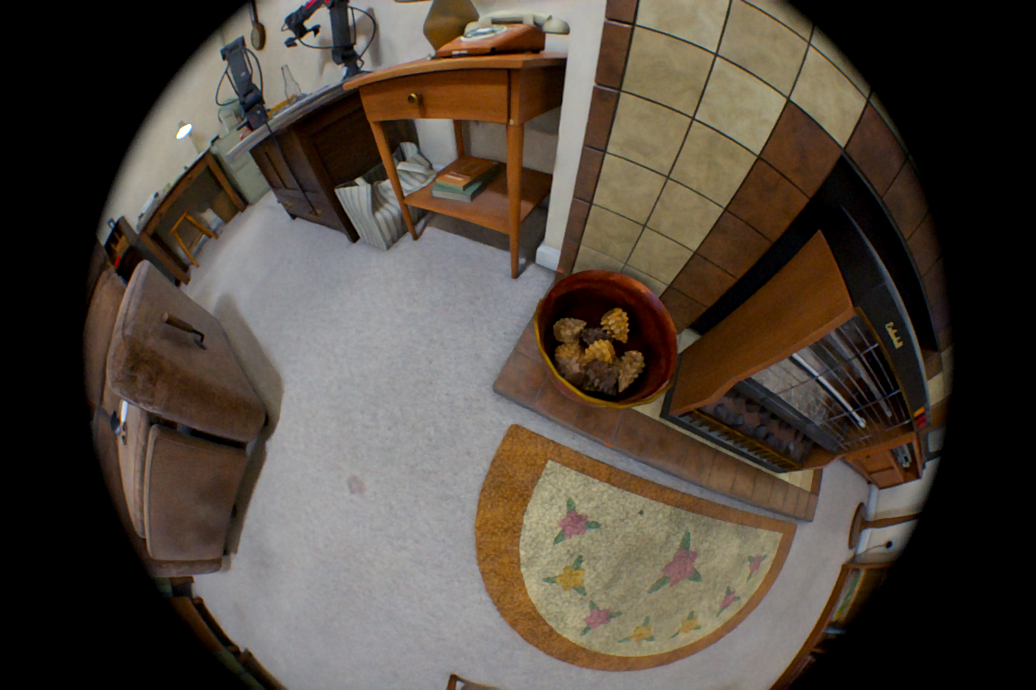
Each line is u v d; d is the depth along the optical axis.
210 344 0.426
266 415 0.558
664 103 0.200
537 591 0.421
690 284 0.432
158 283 0.229
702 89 0.154
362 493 0.510
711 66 0.120
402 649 0.312
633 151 0.287
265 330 0.692
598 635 0.352
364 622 0.338
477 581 0.437
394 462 0.551
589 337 0.574
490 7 0.288
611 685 0.248
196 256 0.992
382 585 0.406
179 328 0.262
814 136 0.091
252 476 0.473
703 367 0.454
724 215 0.284
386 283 0.770
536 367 0.616
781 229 0.230
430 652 0.319
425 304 0.737
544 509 0.511
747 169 0.204
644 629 0.344
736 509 0.477
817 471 0.447
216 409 0.328
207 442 0.297
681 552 0.442
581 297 0.548
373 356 0.665
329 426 0.575
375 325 0.706
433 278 0.778
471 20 0.264
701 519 0.477
